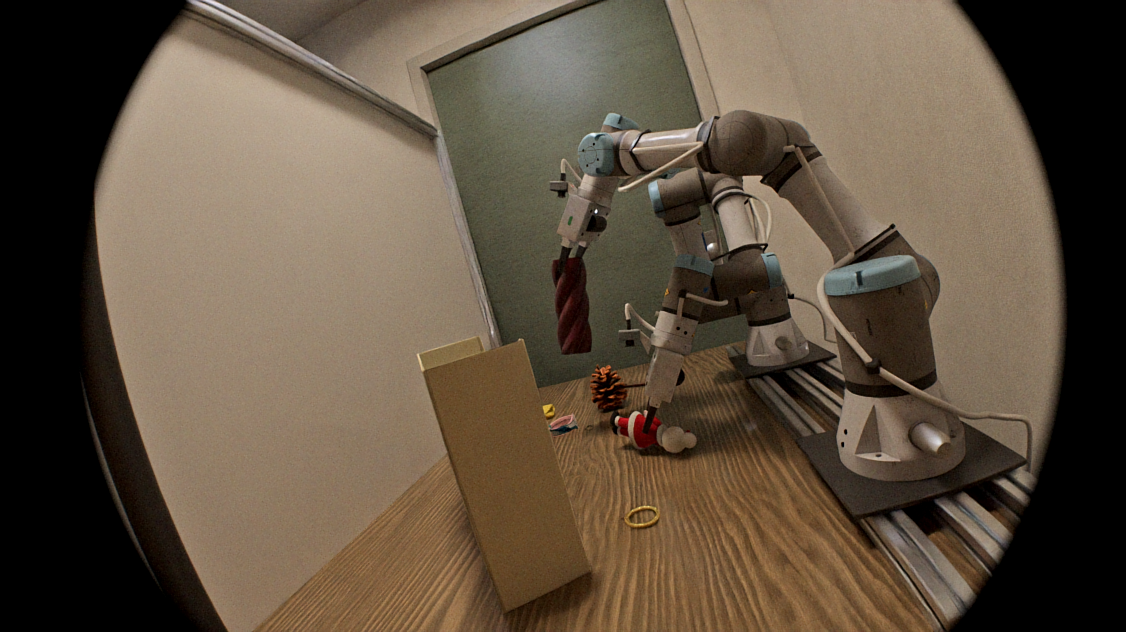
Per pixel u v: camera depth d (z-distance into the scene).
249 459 0.528
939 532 0.335
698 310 0.675
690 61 1.324
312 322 0.706
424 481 0.852
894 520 0.342
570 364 1.573
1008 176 0.536
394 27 1.526
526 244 1.552
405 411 0.892
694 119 1.384
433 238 1.212
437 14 1.486
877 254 0.468
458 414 0.405
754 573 0.374
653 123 1.412
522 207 1.539
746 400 0.809
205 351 0.506
